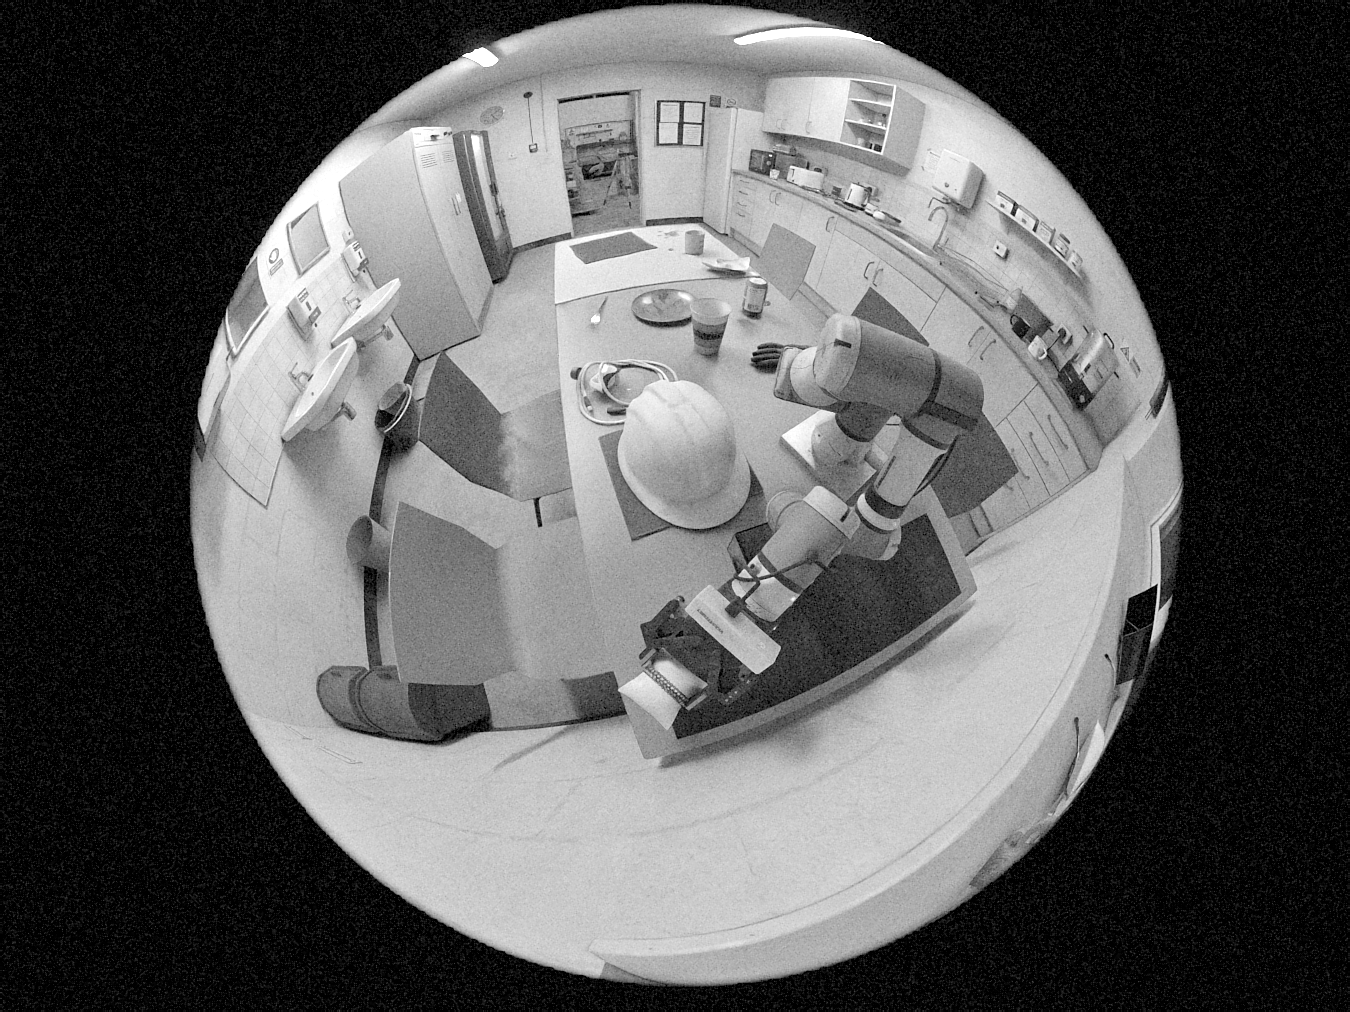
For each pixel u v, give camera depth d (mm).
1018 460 953
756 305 793
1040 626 215
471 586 628
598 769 419
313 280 480
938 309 1138
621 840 186
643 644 451
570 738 672
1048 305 670
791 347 454
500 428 949
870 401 252
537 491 872
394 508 1285
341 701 442
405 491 1334
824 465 584
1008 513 1062
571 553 794
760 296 765
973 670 263
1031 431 840
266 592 335
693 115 1688
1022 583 391
